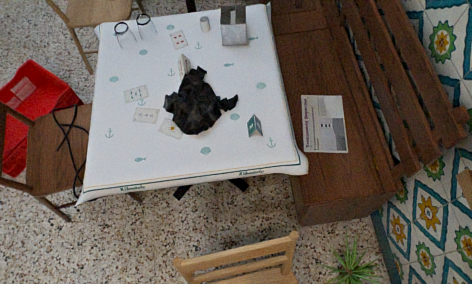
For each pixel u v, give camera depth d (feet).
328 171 4.487
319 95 5.031
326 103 4.961
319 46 5.484
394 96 4.333
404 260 4.623
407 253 4.516
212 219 5.743
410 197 4.251
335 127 4.770
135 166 3.599
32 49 7.734
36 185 4.582
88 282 5.364
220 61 4.214
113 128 3.834
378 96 4.346
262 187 5.965
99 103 3.989
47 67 7.465
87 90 7.122
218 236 5.608
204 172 3.547
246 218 5.725
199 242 5.576
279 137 3.677
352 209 4.947
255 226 5.656
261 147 3.637
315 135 4.727
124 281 5.347
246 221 5.702
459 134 2.961
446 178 3.475
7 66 7.531
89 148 3.734
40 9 8.341
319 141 4.681
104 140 3.761
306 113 4.897
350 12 4.898
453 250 3.515
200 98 3.802
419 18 3.597
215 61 4.218
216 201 5.886
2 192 6.141
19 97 7.119
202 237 5.612
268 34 4.379
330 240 5.496
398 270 4.849
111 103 3.994
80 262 5.513
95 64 7.442
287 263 3.531
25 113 6.864
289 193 5.892
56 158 4.759
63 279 5.403
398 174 4.181
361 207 4.912
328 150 4.613
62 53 7.637
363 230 5.545
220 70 4.149
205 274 3.380
